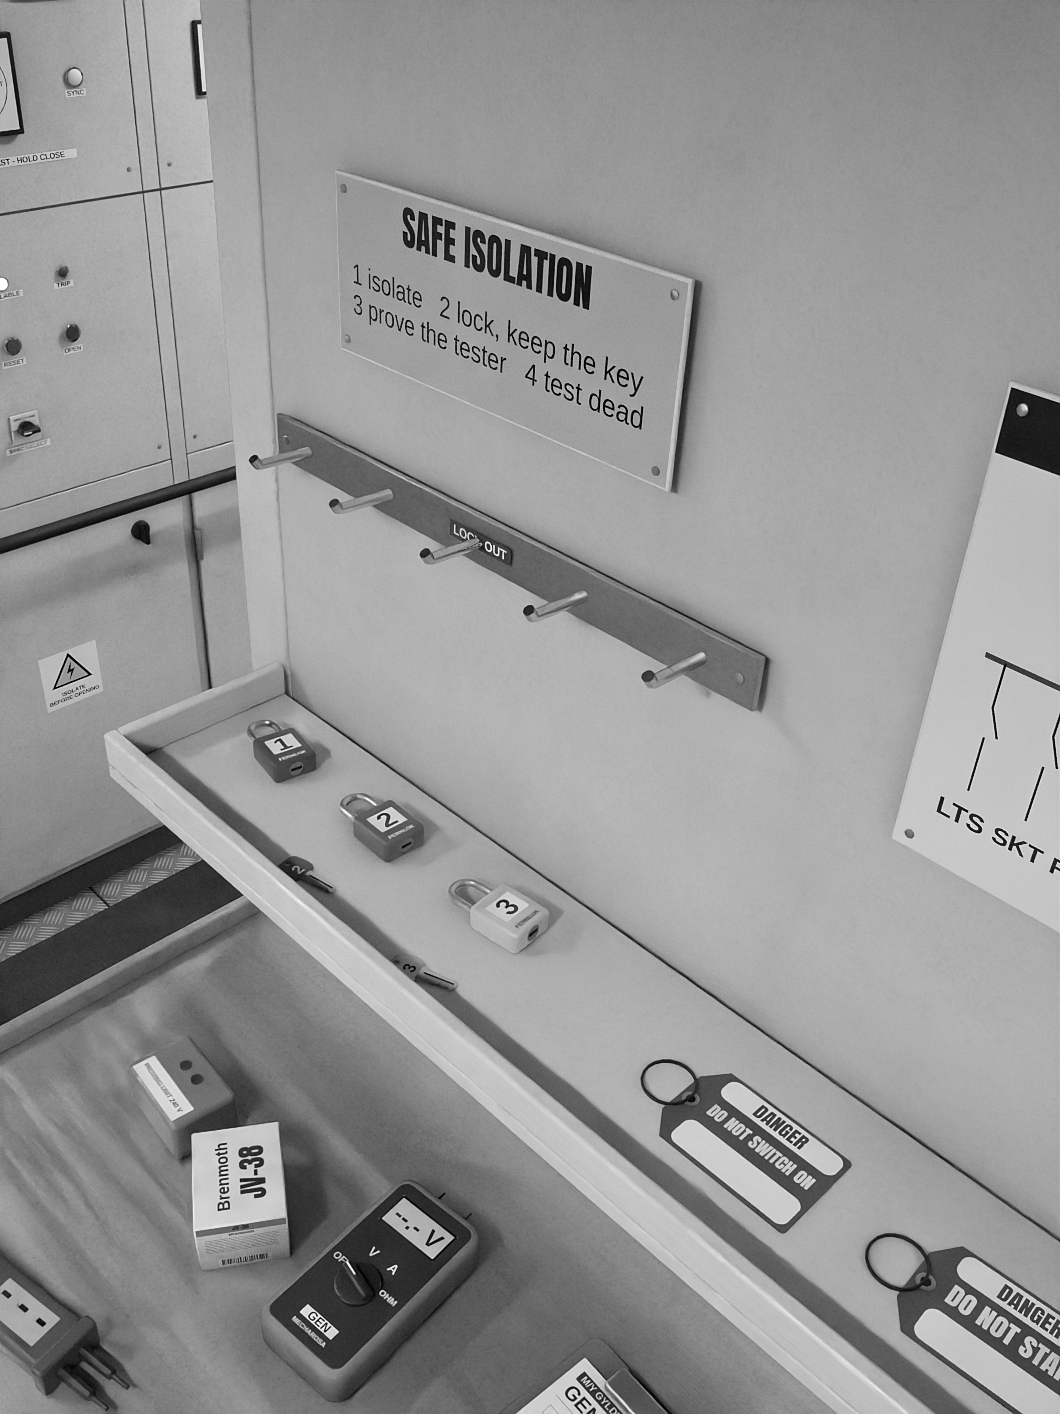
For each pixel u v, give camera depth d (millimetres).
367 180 826
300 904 901
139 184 2036
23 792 2367
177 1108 1060
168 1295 973
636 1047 846
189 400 2275
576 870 958
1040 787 637
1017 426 576
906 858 728
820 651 718
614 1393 915
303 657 1130
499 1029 854
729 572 744
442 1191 1061
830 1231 740
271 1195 988
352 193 841
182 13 1963
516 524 862
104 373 2136
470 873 978
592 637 850
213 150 945
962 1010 740
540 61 704
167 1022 1193
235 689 1116
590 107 692
